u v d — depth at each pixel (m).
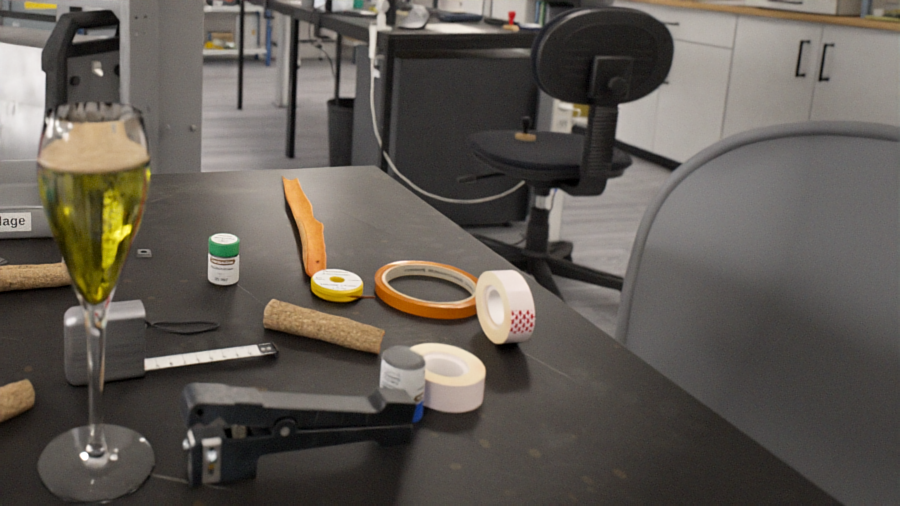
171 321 0.620
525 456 0.466
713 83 3.363
